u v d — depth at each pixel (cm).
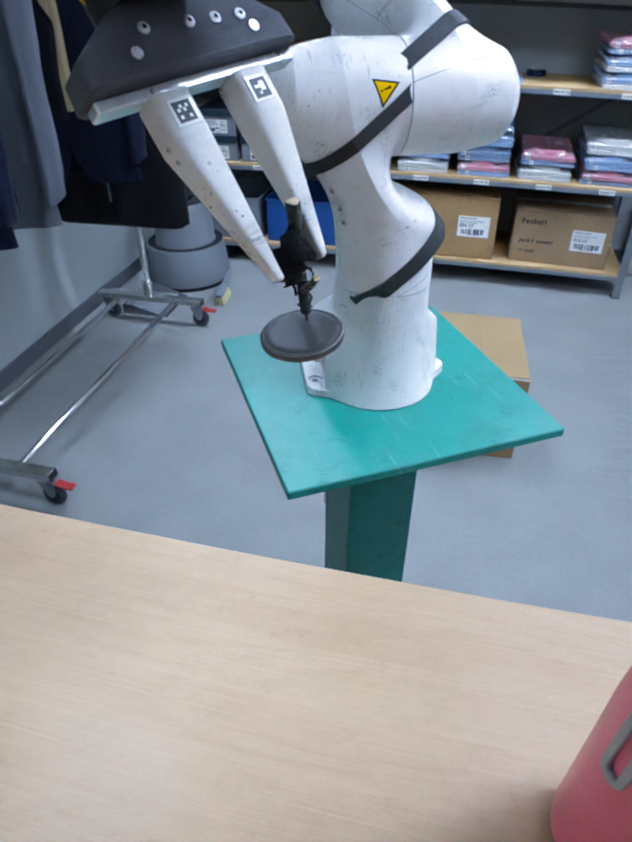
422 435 70.2
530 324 273.1
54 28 166.3
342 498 87.5
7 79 144.4
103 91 24.4
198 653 42.6
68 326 267.8
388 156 58.9
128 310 282.0
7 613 45.2
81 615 45.1
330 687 40.6
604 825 27.1
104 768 36.2
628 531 172.4
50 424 214.6
